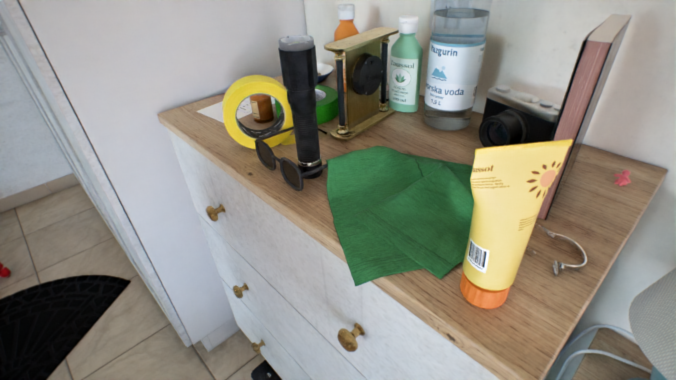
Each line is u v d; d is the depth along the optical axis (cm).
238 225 70.8
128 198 84.0
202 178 74.9
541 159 27.9
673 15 46.4
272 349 97.1
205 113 75.6
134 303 141.6
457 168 55.0
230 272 93.8
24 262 161.9
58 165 201.9
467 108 63.1
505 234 29.8
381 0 77.4
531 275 38.3
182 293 106.0
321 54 98.9
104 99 72.7
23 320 136.1
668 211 56.0
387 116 70.9
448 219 45.1
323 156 59.8
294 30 96.2
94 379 117.8
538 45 59.2
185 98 83.7
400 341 43.3
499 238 30.1
